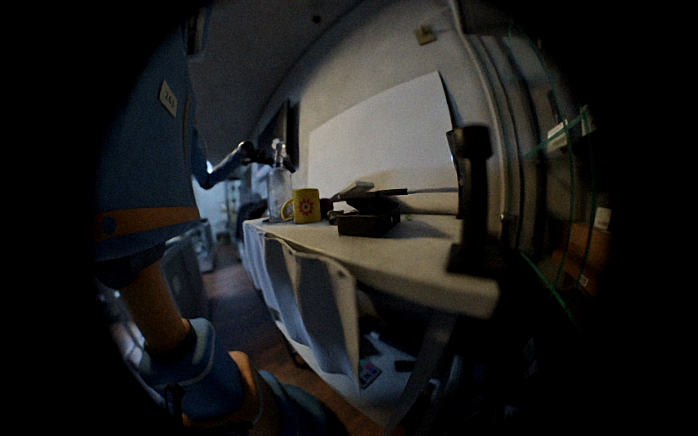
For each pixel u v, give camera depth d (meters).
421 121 0.409
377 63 0.465
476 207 0.085
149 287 0.108
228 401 0.127
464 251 0.096
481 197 0.082
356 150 0.613
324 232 0.264
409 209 0.477
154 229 0.090
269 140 1.151
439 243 0.156
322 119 0.769
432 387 0.483
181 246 0.827
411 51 0.354
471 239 0.090
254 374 0.257
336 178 0.711
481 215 0.084
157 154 0.096
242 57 0.660
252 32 0.461
